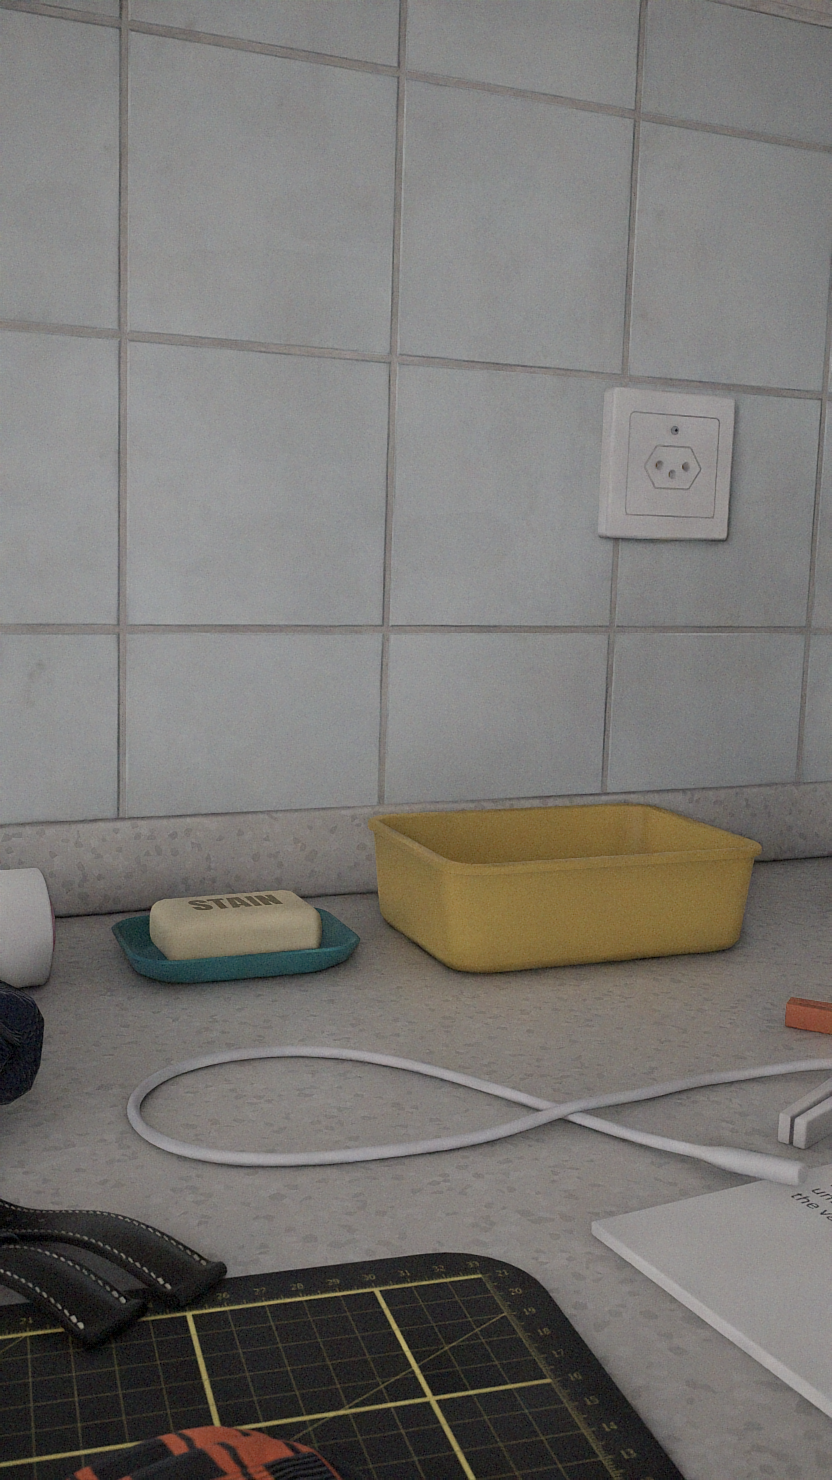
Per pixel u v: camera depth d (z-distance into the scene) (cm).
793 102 86.3
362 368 77.4
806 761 93.7
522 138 79.4
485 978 65.7
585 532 84.5
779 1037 59.0
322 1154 45.6
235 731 77.2
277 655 77.6
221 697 76.7
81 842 73.3
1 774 72.4
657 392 84.0
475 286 79.4
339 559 78.3
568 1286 38.7
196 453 74.3
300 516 77.1
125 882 74.6
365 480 78.3
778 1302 37.5
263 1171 45.1
